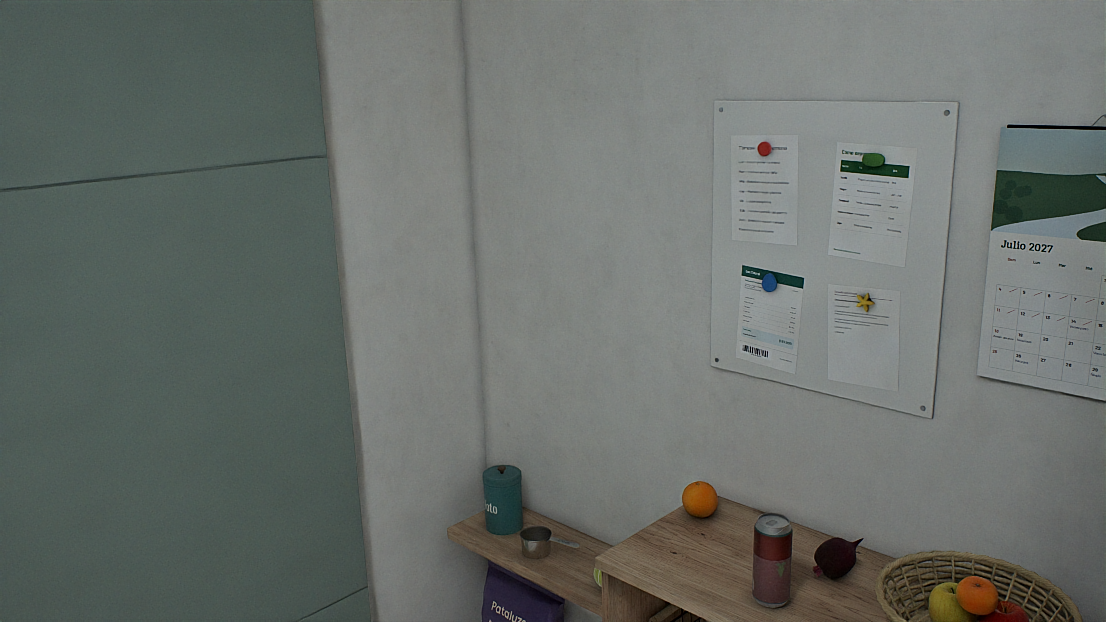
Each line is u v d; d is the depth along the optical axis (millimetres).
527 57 2167
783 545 1581
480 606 2691
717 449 2018
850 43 1617
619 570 1760
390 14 2141
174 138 1770
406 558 2451
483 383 2545
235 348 1933
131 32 1682
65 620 1768
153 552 1875
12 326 1617
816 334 1778
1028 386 1529
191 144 1795
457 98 2324
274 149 1924
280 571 2104
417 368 2372
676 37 1866
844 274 1711
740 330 1900
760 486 1957
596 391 2242
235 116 1851
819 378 1794
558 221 2210
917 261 1609
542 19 2109
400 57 2180
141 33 1695
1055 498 1537
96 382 1738
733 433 1978
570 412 2323
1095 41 1358
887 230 1634
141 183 1738
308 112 1967
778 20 1703
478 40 2271
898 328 1659
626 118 2000
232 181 1869
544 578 2185
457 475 2538
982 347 1559
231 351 1928
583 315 2218
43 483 1698
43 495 1701
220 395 1926
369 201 2182
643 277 2061
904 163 1588
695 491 1919
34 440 1674
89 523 1771
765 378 1882
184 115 1776
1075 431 1493
